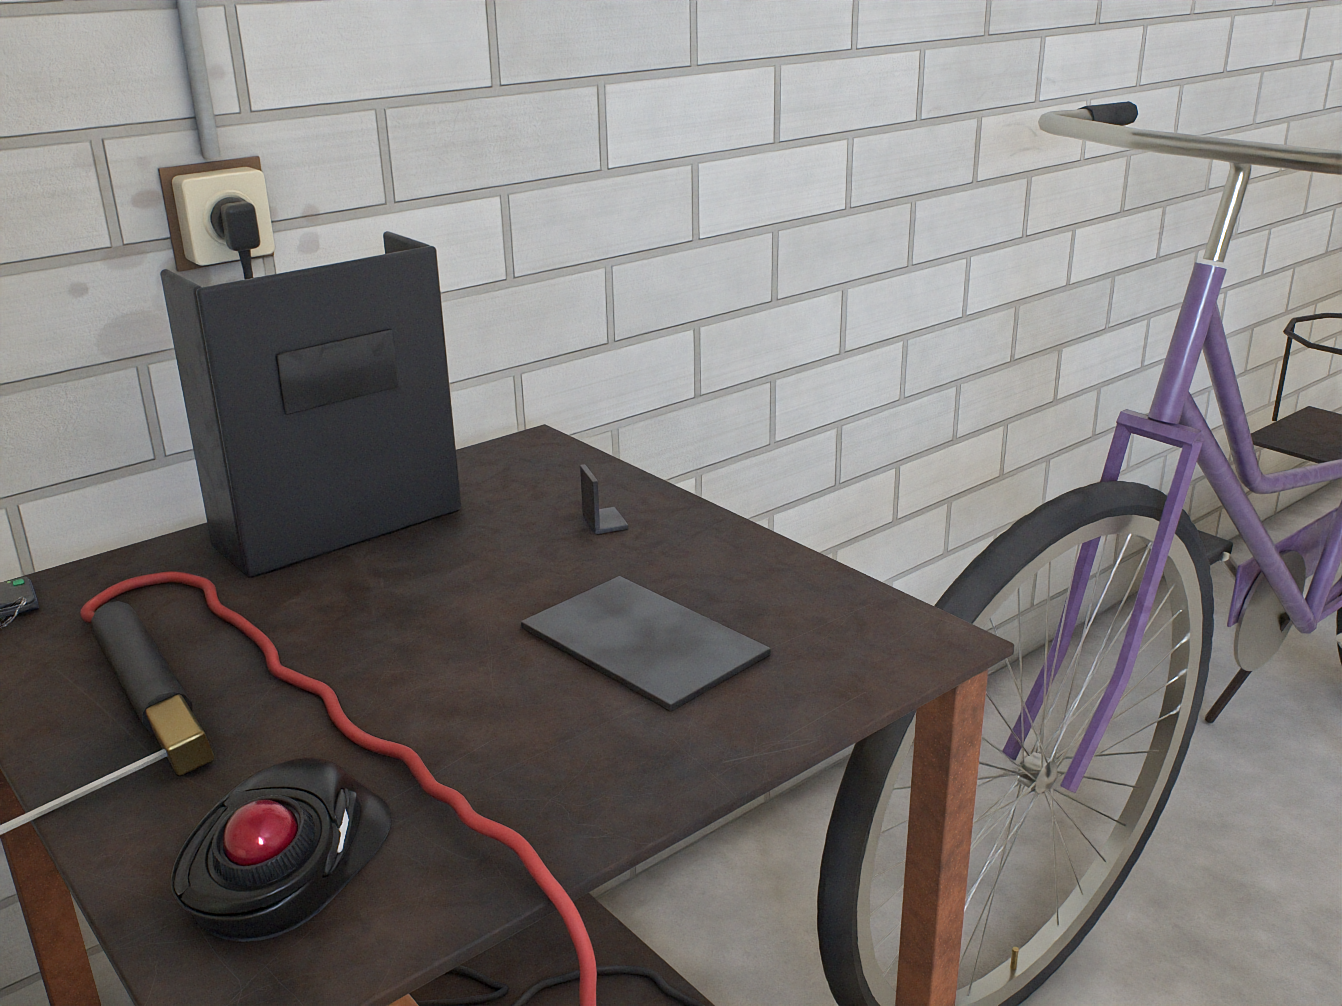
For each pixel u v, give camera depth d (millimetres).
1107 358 2169
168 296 981
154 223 1096
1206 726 2097
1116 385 2216
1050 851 1823
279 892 641
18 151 1012
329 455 1034
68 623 963
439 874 699
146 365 1130
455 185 1271
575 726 826
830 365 1717
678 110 1420
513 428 1410
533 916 673
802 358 1677
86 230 1063
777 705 843
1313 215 2497
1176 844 1832
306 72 1140
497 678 881
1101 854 1635
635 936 1451
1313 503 2882
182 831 737
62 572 1041
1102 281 2084
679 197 1460
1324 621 2400
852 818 1194
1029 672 2258
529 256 1353
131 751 810
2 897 1198
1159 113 2038
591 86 1337
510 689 868
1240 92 2178
